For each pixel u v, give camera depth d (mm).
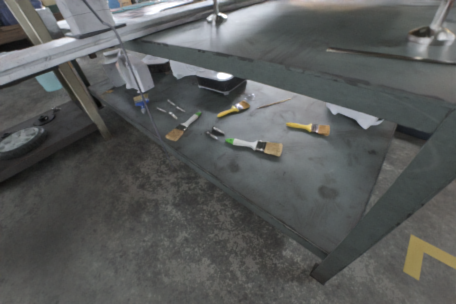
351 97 220
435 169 196
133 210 807
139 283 602
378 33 295
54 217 814
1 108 1785
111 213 805
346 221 502
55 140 1004
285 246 643
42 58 329
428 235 608
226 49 297
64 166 1056
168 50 418
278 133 795
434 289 505
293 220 522
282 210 548
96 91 1327
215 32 392
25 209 860
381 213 275
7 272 656
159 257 657
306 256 612
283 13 486
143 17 484
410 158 851
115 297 577
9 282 630
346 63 218
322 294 533
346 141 721
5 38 1645
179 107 1030
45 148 963
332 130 775
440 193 710
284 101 970
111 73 1233
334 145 712
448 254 560
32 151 953
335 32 317
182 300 558
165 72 1379
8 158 901
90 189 914
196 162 722
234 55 274
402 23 330
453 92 155
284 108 924
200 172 721
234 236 688
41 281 626
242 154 728
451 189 716
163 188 878
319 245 467
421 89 163
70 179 976
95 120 1094
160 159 1020
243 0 646
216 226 723
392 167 826
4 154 889
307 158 680
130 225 757
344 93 223
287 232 524
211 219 745
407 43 252
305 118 851
